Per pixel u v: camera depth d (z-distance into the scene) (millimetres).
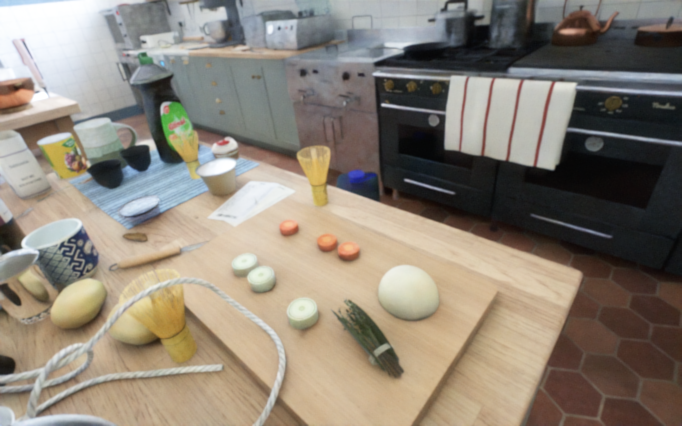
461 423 315
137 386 381
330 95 2227
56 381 391
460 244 525
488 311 407
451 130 1664
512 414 317
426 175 2020
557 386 1205
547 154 1422
